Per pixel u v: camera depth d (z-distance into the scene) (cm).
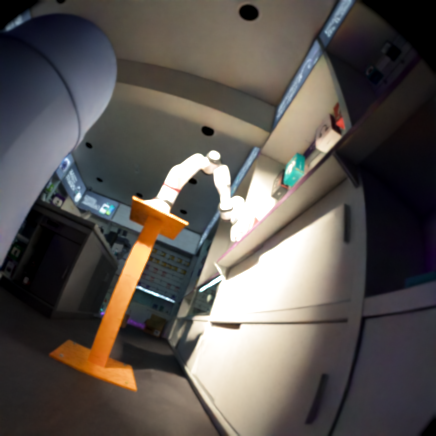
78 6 117.0
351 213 46.8
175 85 183.6
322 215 60.8
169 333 392.1
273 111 198.3
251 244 113.0
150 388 102.2
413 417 12.7
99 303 270.9
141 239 126.6
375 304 30.1
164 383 121.7
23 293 148.1
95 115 51.7
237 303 113.5
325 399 30.8
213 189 384.6
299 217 76.5
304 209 73.3
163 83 181.9
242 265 132.9
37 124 32.0
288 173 154.1
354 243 42.6
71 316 195.8
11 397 34.1
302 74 134.6
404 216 45.5
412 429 11.6
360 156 44.5
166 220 130.0
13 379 42.8
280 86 178.0
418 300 21.1
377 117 32.9
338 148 46.0
